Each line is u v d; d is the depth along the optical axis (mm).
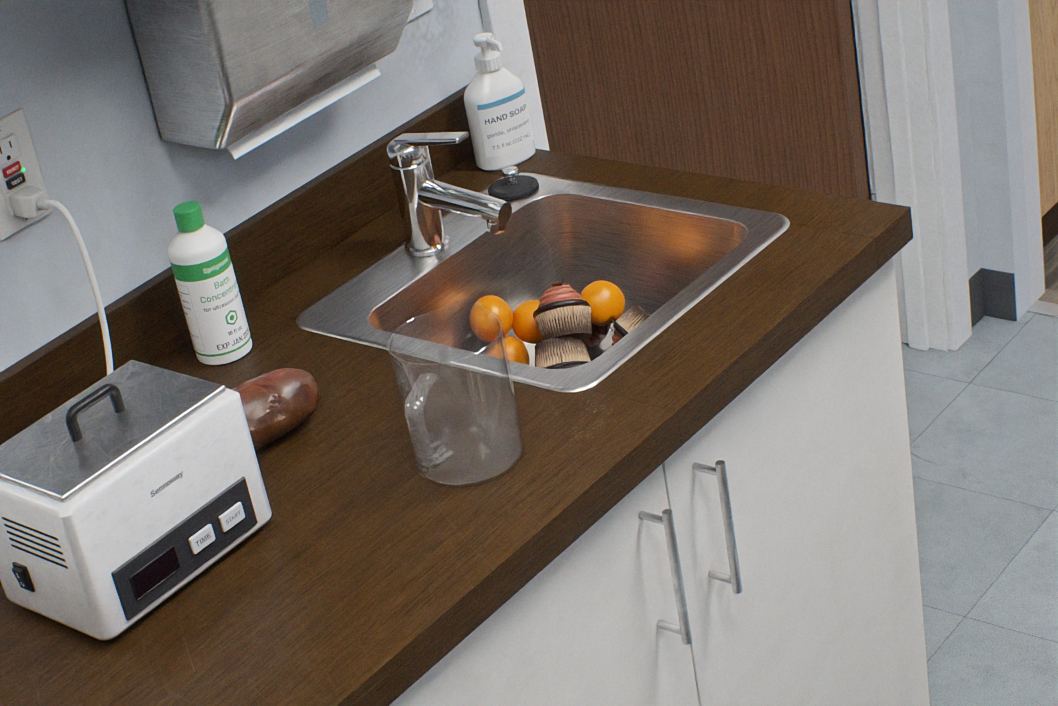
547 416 1869
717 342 1938
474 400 1918
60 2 1940
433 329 2202
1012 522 3132
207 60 1954
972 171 3577
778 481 2063
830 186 3545
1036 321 3667
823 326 2077
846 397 2145
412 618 1622
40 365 1982
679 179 2285
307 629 1633
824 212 2148
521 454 1817
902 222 2117
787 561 2110
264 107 2029
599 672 1866
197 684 1591
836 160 3510
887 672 2357
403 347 2032
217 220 2162
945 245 3522
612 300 2206
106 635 1647
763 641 2103
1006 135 3501
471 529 1723
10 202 1929
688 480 1925
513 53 2477
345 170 2276
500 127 2369
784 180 3601
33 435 1692
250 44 1972
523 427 1859
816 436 2109
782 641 2136
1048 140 3815
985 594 2983
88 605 1633
